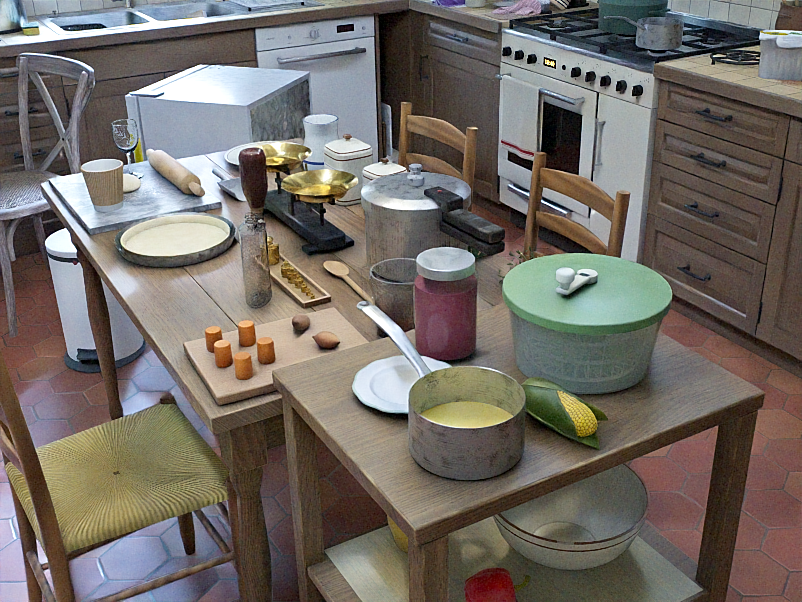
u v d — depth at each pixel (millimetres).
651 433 1379
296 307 1984
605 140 3593
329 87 4541
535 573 1672
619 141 3527
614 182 3605
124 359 3320
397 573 1679
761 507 2569
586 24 4051
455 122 4508
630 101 3427
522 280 1520
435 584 1261
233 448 1733
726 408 1438
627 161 3515
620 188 3584
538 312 1428
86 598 2314
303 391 1500
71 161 3533
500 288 2046
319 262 2185
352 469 1345
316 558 1702
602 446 1353
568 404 1352
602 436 1375
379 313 1460
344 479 2714
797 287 3000
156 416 2196
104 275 2165
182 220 2394
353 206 2500
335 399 1477
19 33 3967
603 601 1610
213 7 4543
